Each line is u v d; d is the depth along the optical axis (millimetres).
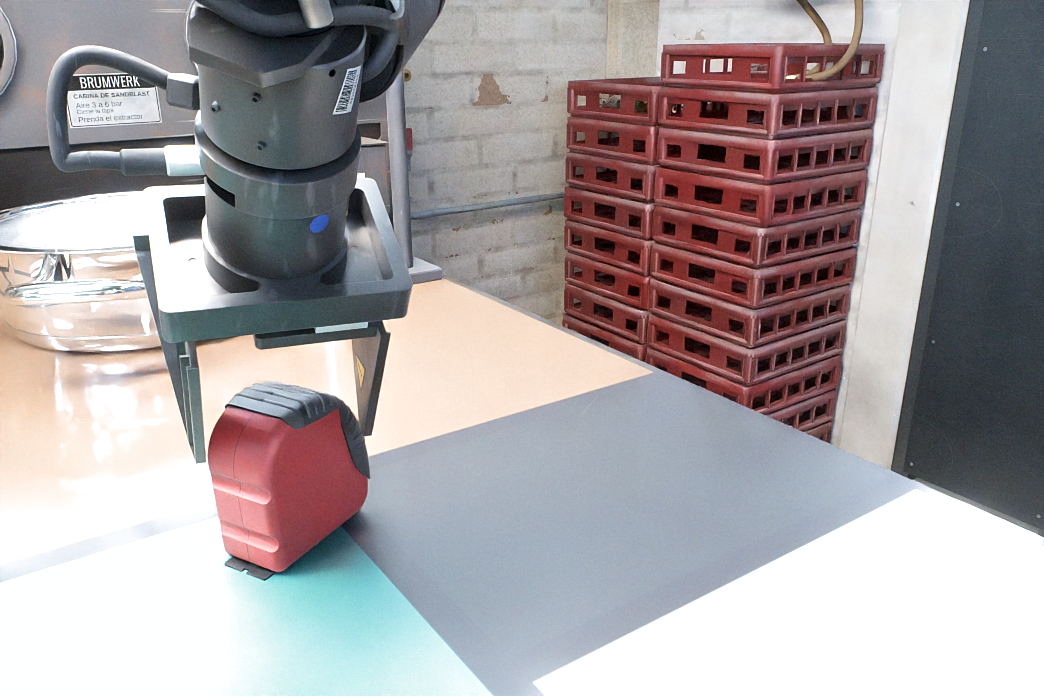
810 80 1914
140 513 459
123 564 415
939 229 2035
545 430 551
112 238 864
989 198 1924
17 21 1170
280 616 377
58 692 334
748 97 1912
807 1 2179
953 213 1998
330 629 369
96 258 652
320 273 350
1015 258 1905
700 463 508
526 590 393
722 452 521
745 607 381
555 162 2616
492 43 2372
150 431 553
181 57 1304
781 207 2165
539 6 2425
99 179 1318
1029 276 1889
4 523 450
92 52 292
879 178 2128
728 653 353
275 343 359
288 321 346
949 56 1927
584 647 357
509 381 629
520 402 593
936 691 332
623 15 2541
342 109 296
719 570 407
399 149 841
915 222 2075
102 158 300
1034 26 1776
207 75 282
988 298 1973
